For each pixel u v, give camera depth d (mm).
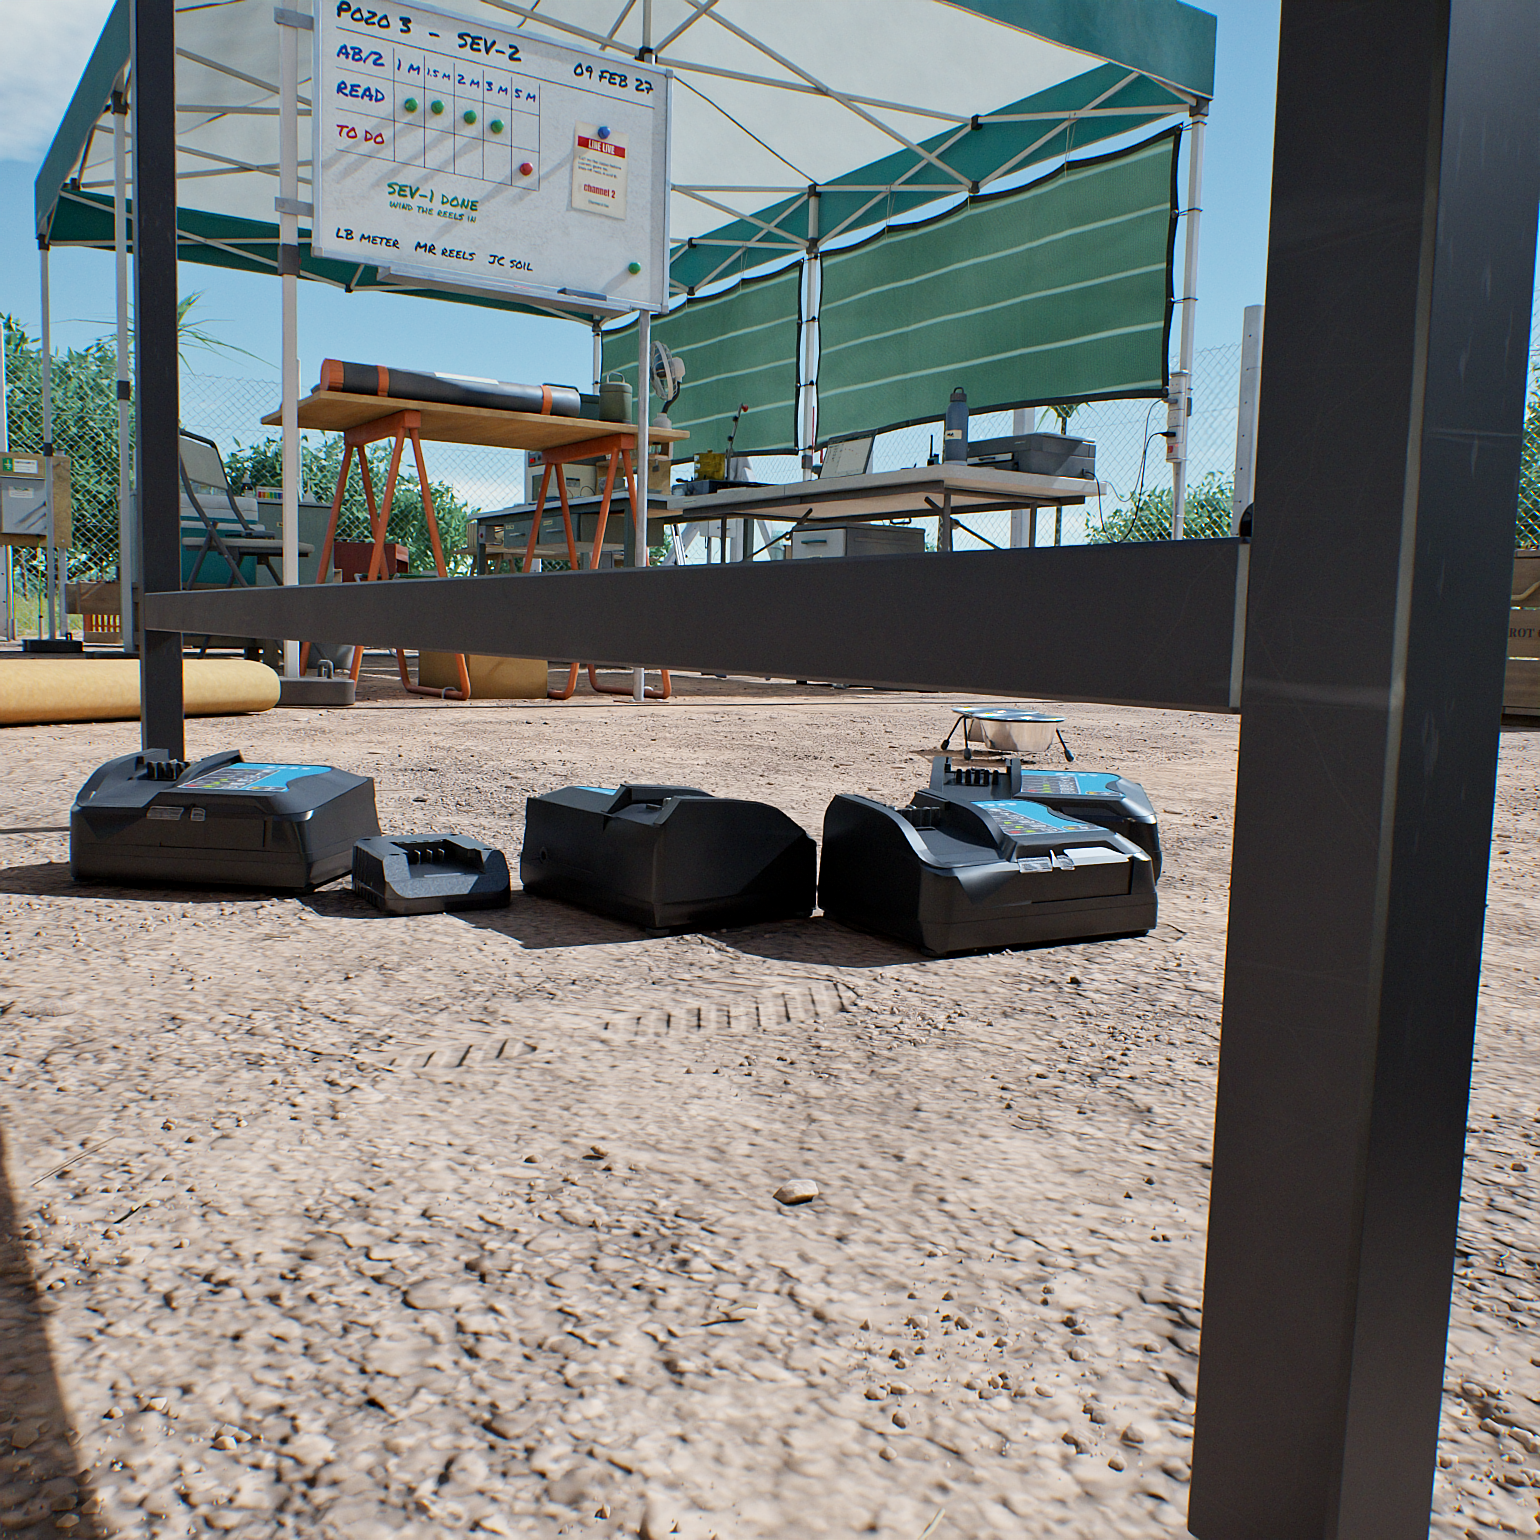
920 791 975
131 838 1000
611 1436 341
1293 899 251
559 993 750
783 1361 379
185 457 4739
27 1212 459
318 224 3089
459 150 3248
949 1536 306
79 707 2458
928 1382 370
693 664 429
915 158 5885
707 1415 352
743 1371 373
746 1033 686
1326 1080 246
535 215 3366
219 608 999
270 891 1008
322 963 801
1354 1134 242
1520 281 239
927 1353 385
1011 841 891
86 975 759
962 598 323
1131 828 1107
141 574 1278
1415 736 235
